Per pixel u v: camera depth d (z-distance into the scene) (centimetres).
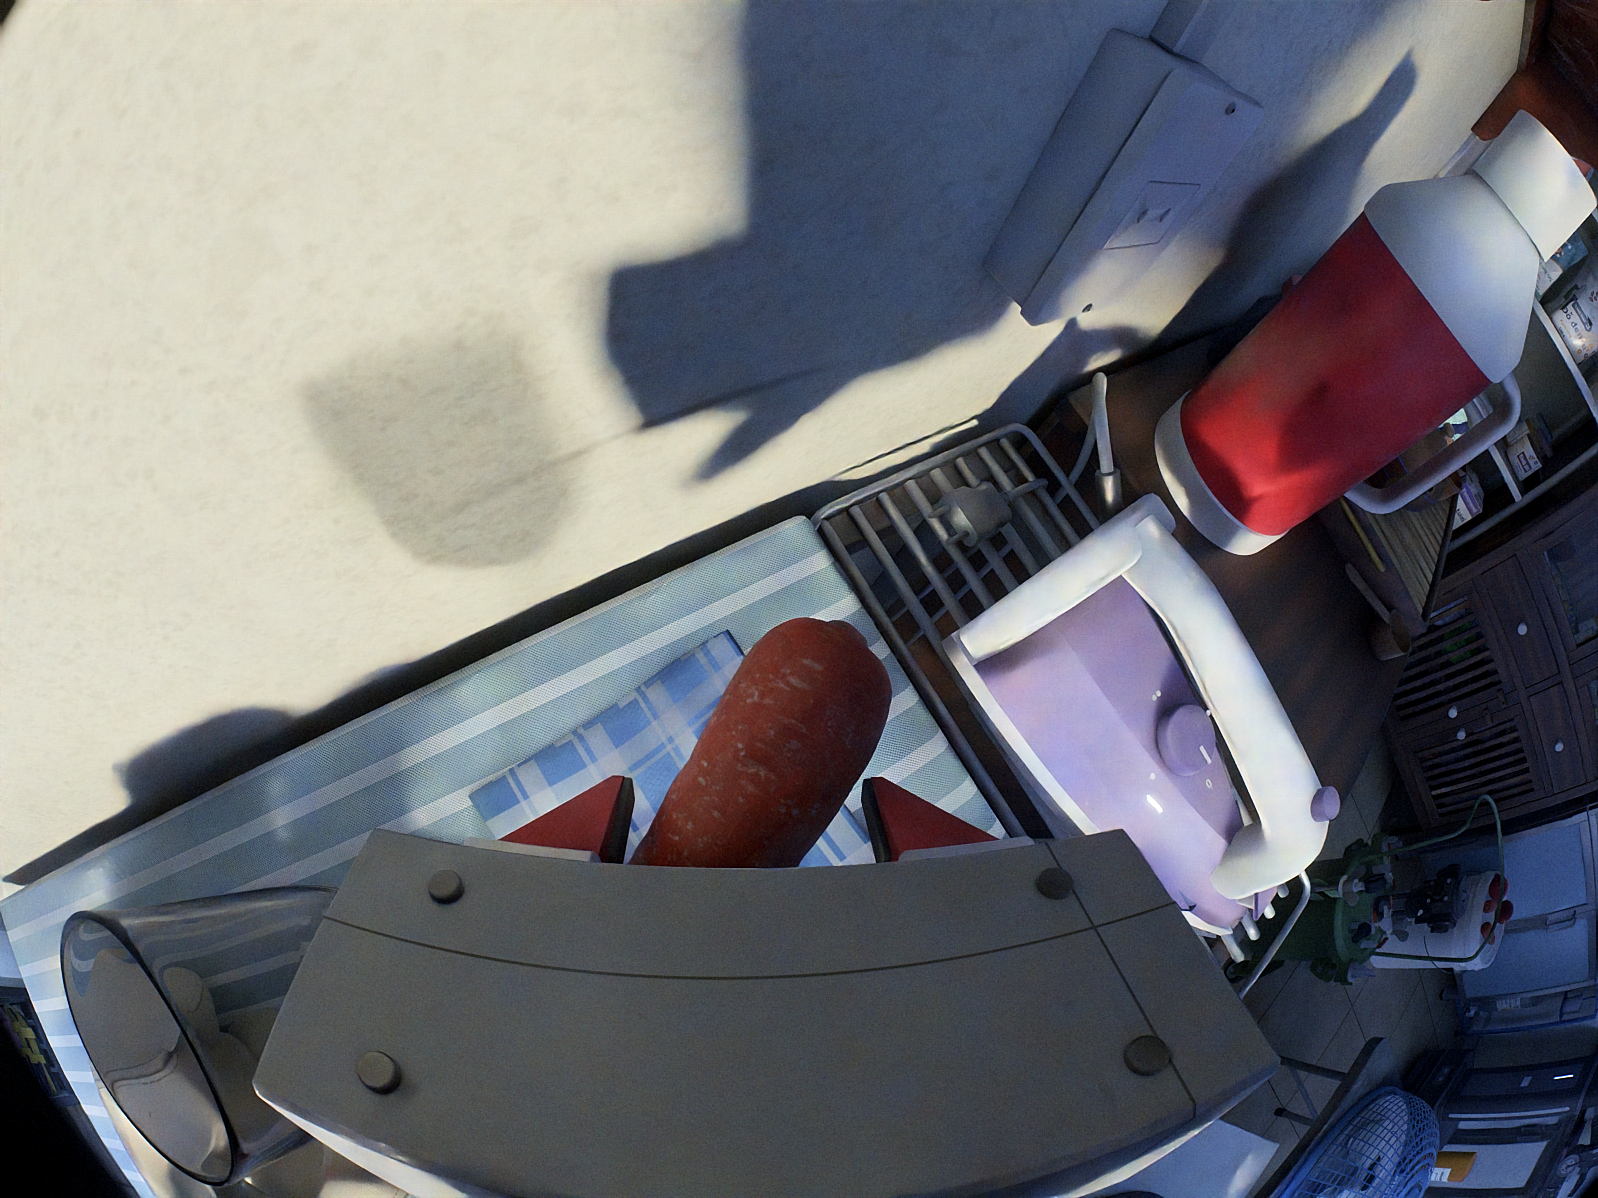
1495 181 16.1
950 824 12.5
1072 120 17.6
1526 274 16.8
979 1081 5.2
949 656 33.3
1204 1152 31.3
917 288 23.7
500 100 8.7
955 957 7.1
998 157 18.6
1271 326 32.9
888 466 40.9
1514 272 17.0
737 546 31.9
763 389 24.2
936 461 38.0
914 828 12.4
